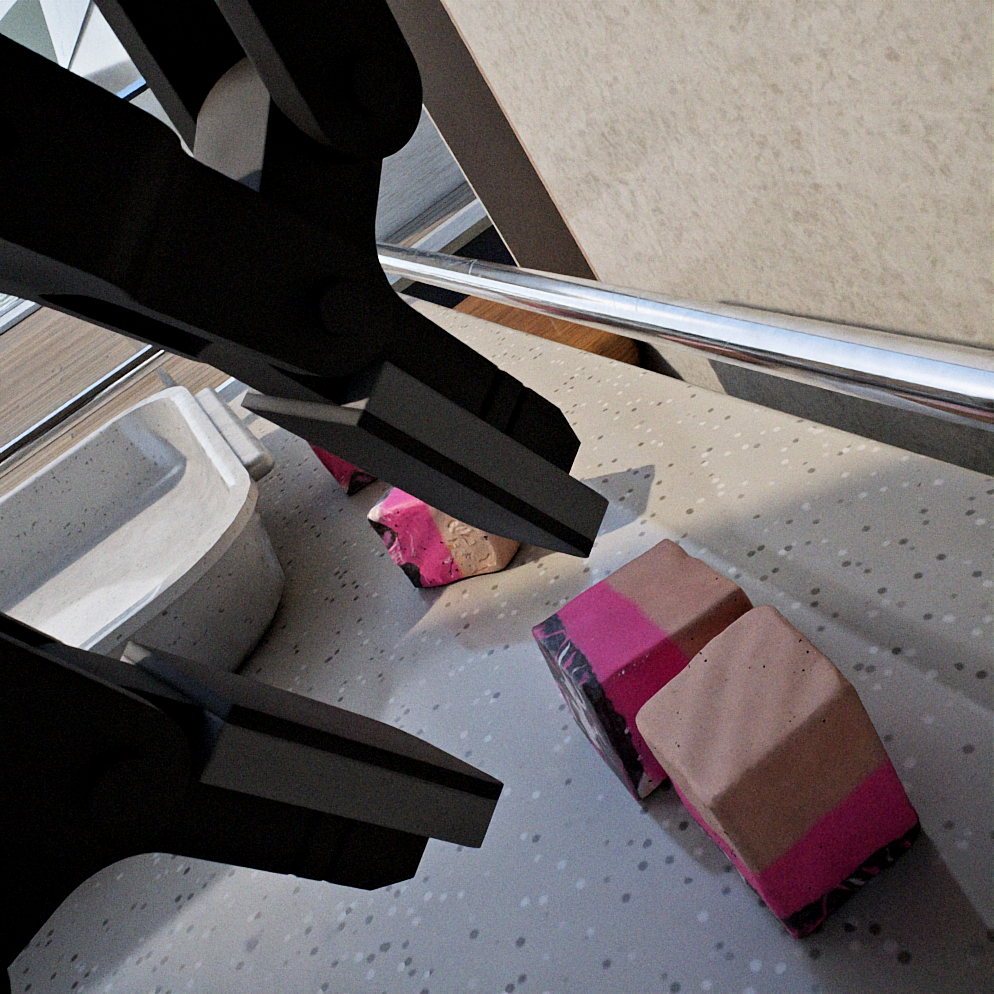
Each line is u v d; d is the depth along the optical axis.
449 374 0.106
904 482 0.223
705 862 0.174
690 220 0.490
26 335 5.149
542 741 0.217
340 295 0.089
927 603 0.193
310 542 0.356
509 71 0.546
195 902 0.235
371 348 0.093
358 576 0.318
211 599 0.292
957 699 0.174
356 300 0.090
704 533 0.245
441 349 0.105
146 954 0.229
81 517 0.467
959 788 0.161
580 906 0.180
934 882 0.152
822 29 0.339
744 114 0.402
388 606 0.294
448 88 0.629
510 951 0.180
